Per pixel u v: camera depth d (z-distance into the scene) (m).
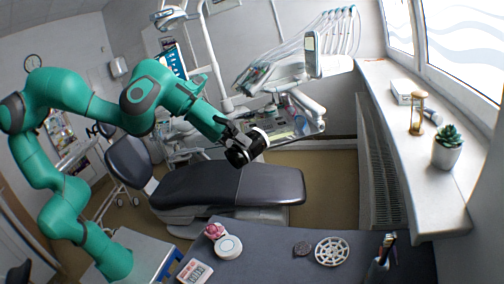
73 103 0.365
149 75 0.447
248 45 2.043
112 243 0.547
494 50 0.225
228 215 1.417
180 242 1.484
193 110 0.472
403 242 0.380
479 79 0.327
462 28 0.348
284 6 1.691
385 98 0.740
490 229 0.132
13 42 1.181
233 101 1.665
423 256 0.316
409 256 0.338
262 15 1.817
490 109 0.277
